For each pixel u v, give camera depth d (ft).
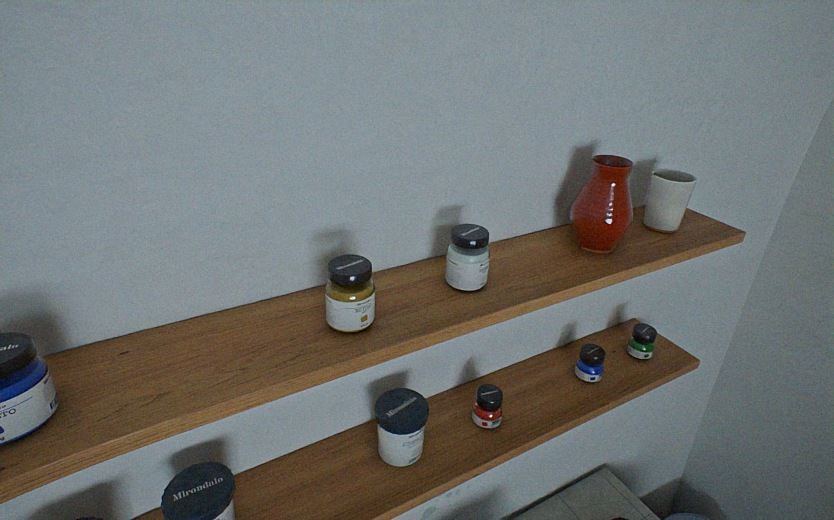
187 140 1.972
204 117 1.968
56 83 1.717
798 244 4.596
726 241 3.214
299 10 1.984
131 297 2.107
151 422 1.762
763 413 5.159
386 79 2.272
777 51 3.632
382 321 2.298
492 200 2.881
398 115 2.373
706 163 3.781
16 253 1.857
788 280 4.717
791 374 4.871
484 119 2.627
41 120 1.737
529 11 2.501
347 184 2.384
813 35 3.746
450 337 2.313
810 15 3.628
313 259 2.456
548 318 3.594
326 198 2.360
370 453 2.896
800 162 4.448
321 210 2.372
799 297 4.676
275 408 2.707
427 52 2.319
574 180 3.152
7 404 1.630
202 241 2.157
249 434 2.691
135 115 1.855
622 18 2.815
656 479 5.780
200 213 2.106
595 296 3.771
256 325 2.237
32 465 1.629
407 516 3.696
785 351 4.866
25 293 1.920
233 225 2.194
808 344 4.704
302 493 2.667
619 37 2.860
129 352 2.058
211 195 2.099
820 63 3.941
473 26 2.382
